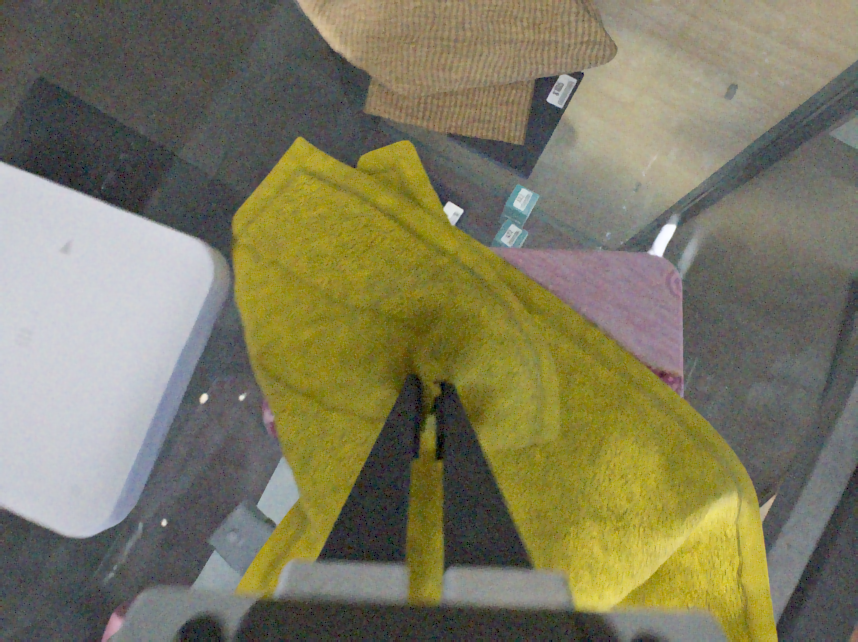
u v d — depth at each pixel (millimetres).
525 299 195
